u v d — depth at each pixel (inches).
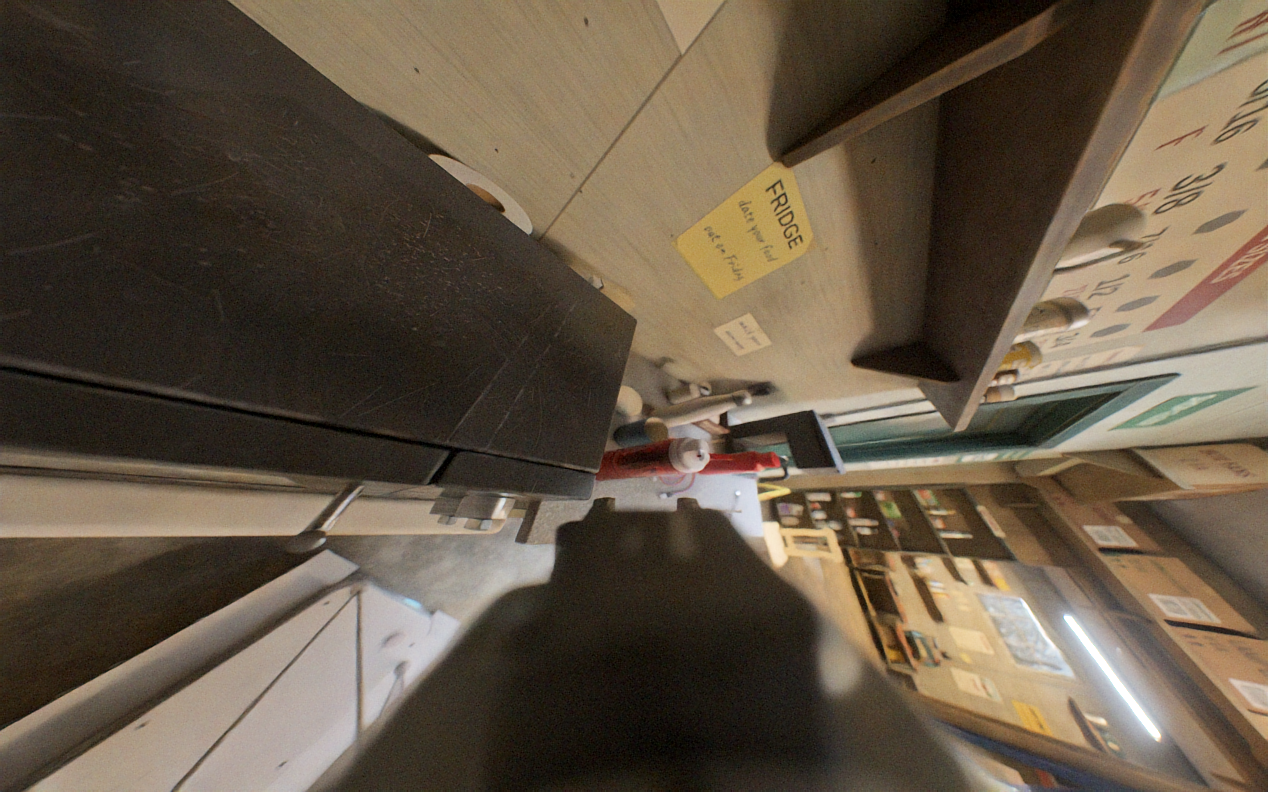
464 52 10.44
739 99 11.28
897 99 8.75
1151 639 63.18
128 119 4.41
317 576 23.56
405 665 23.48
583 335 11.19
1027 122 8.45
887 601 193.43
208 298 4.31
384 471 5.11
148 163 4.39
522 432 7.46
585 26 9.76
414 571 31.87
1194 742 104.53
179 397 3.85
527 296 9.64
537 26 9.81
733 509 30.92
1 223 3.34
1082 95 7.00
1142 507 73.49
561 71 10.78
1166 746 117.82
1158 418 38.30
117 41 4.65
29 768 14.41
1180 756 115.29
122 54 4.64
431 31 10.02
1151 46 5.88
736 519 31.03
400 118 12.30
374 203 6.86
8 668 16.89
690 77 10.78
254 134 5.57
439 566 33.68
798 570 126.16
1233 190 13.37
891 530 97.76
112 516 7.49
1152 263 17.05
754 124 11.97
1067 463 63.80
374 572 29.54
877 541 103.37
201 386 3.95
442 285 7.38
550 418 8.34
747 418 45.69
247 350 4.40
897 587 188.13
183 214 4.45
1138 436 45.36
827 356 28.02
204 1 5.82
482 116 12.12
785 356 28.36
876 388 33.93
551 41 10.11
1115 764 58.69
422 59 10.65
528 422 7.72
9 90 3.72
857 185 13.92
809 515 122.94
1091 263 11.17
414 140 13.02
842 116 10.54
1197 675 55.14
